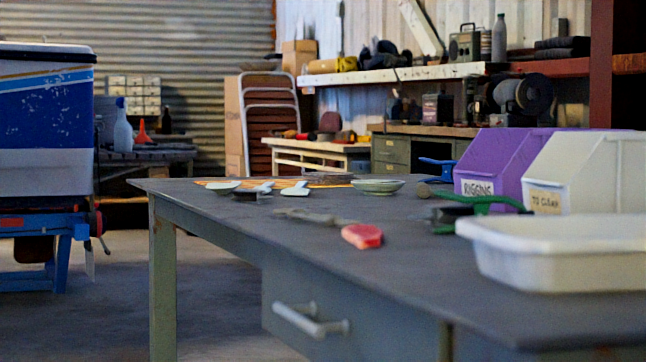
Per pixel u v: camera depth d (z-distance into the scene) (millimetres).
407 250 1191
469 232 984
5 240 8158
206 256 7330
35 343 4635
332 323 1128
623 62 4296
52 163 4873
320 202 1781
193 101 9372
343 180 2137
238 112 8335
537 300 886
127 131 5167
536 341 742
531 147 1638
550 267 901
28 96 4782
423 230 1384
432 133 5235
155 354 2296
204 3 9354
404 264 1085
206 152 9440
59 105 4837
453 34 5611
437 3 6384
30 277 5923
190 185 2151
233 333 4853
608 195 1431
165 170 8880
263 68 8351
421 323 954
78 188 4950
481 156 1764
